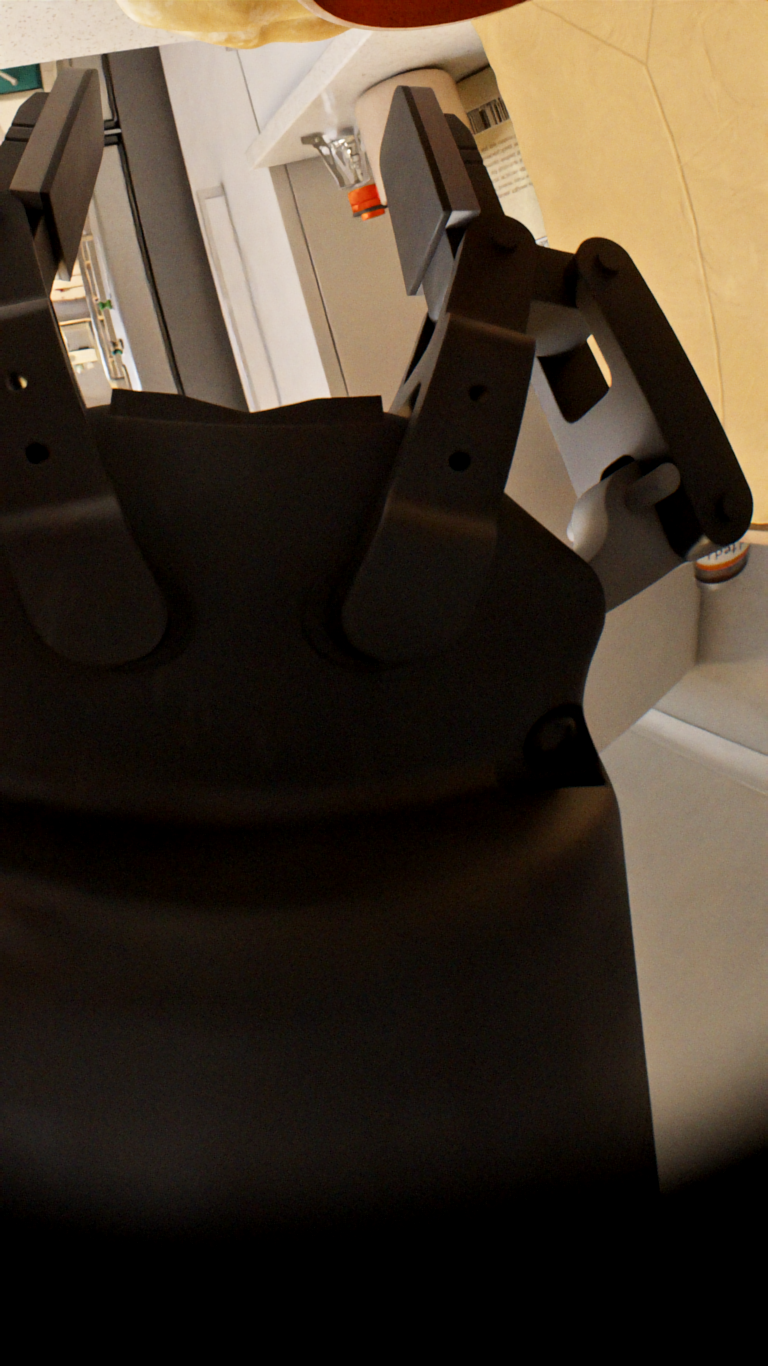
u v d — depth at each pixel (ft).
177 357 2.946
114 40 0.853
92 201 3.217
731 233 0.467
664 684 1.145
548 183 0.811
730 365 0.446
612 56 0.654
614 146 0.674
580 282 0.243
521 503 1.622
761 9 0.399
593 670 1.236
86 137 0.356
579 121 0.751
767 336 0.395
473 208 0.285
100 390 14.682
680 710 1.069
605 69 0.671
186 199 3.297
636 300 0.226
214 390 2.915
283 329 2.038
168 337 3.018
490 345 0.195
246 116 2.072
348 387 1.706
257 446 0.180
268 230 2.031
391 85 1.324
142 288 3.054
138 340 2.938
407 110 0.358
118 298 3.006
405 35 1.129
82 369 13.648
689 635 1.312
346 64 1.200
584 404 0.242
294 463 0.175
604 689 1.168
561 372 0.262
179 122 3.203
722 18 0.461
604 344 0.217
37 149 0.302
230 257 2.606
